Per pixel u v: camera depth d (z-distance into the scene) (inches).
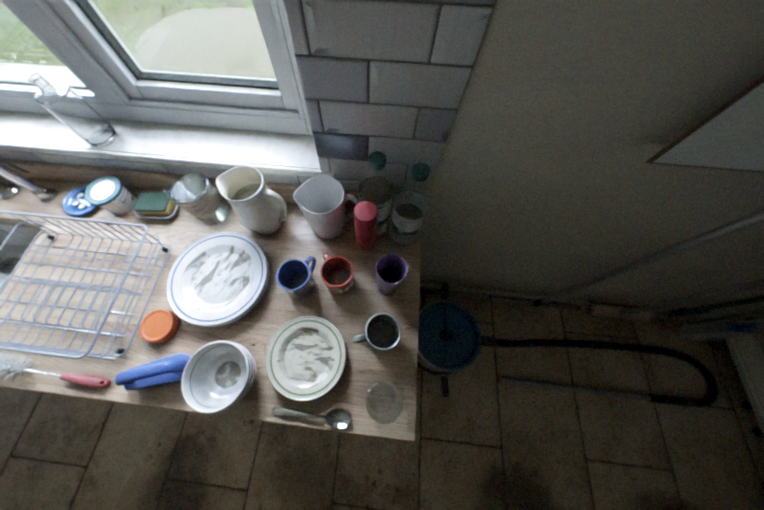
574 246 37.66
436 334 51.95
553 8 14.41
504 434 54.04
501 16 14.97
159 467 52.23
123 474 51.83
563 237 35.79
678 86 17.25
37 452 53.26
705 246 33.96
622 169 24.03
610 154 22.68
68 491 50.84
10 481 51.48
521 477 51.33
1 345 23.81
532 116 20.29
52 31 22.91
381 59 17.53
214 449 53.32
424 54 16.94
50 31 22.93
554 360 59.40
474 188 28.66
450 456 52.68
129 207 32.64
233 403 21.95
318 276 29.63
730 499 49.91
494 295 60.91
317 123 22.75
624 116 19.49
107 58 25.17
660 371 58.42
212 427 54.78
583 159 23.49
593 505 49.72
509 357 59.69
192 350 26.69
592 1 13.98
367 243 27.19
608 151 22.43
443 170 26.68
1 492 50.83
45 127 31.05
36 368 26.11
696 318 59.87
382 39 16.43
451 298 64.90
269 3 19.83
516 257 42.98
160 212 31.35
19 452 53.28
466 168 26.07
